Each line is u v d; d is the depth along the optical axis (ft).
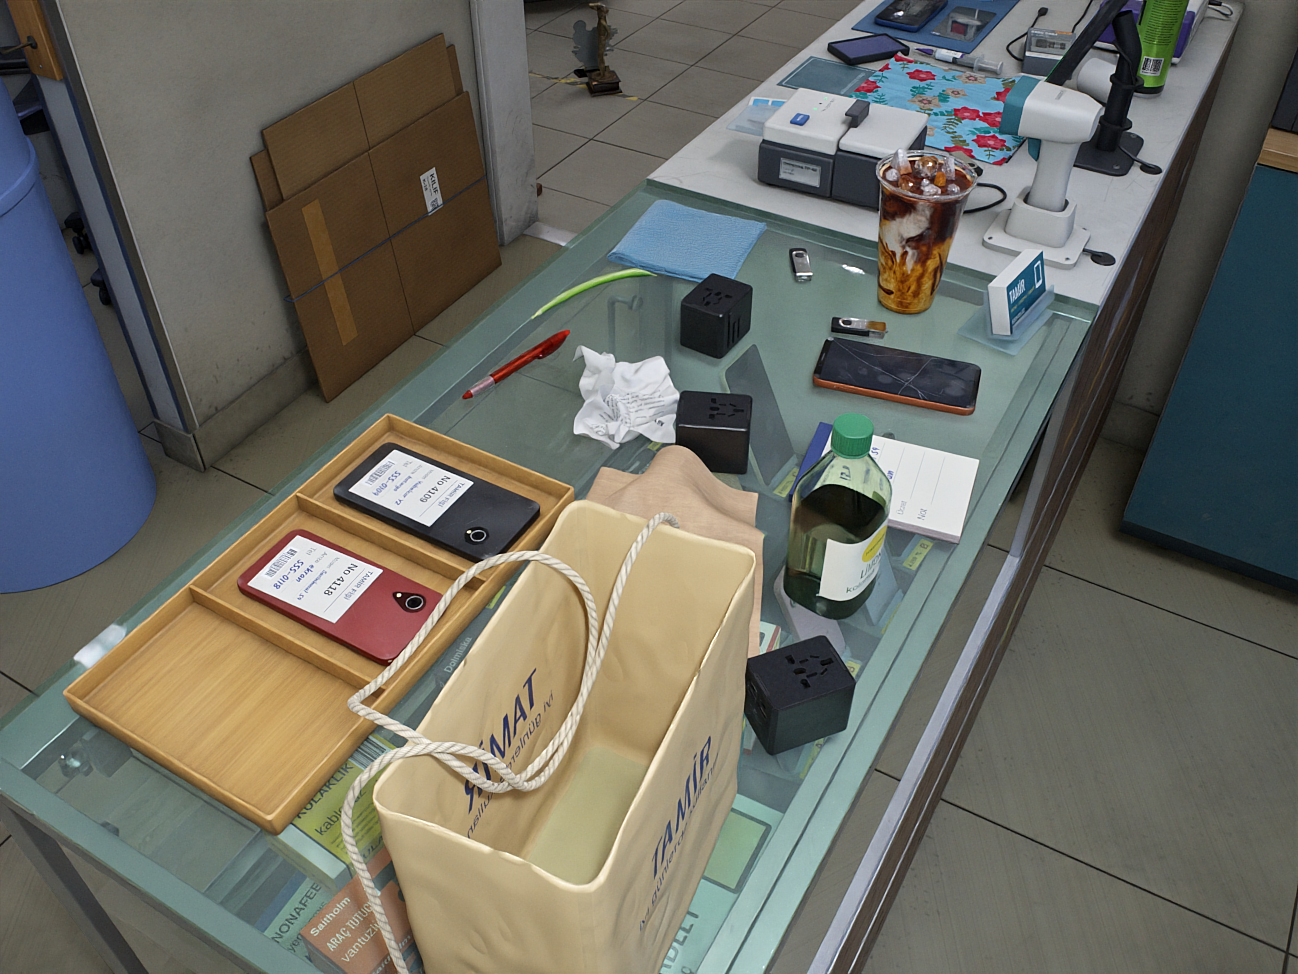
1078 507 7.667
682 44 13.545
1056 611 6.986
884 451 3.274
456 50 8.782
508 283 9.675
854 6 14.516
